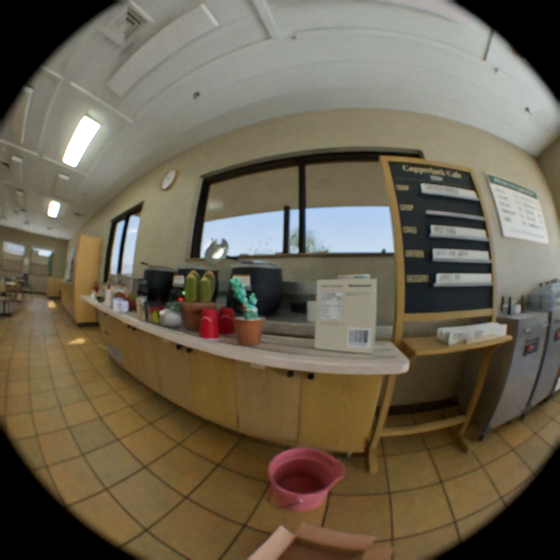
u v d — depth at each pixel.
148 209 2.100
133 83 0.634
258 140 1.632
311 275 1.353
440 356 0.994
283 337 0.751
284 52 0.747
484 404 0.477
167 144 1.803
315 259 1.354
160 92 0.942
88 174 1.734
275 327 0.786
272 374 0.791
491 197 0.888
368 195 2.937
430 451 0.518
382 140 1.255
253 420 0.795
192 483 0.418
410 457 0.541
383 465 0.553
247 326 0.595
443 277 0.701
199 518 0.208
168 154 2.019
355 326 0.540
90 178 1.864
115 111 0.888
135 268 2.059
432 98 0.854
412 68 0.616
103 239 2.685
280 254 1.418
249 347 0.589
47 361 0.679
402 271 0.779
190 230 1.800
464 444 0.400
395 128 1.217
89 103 0.550
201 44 0.537
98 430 0.455
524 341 0.361
